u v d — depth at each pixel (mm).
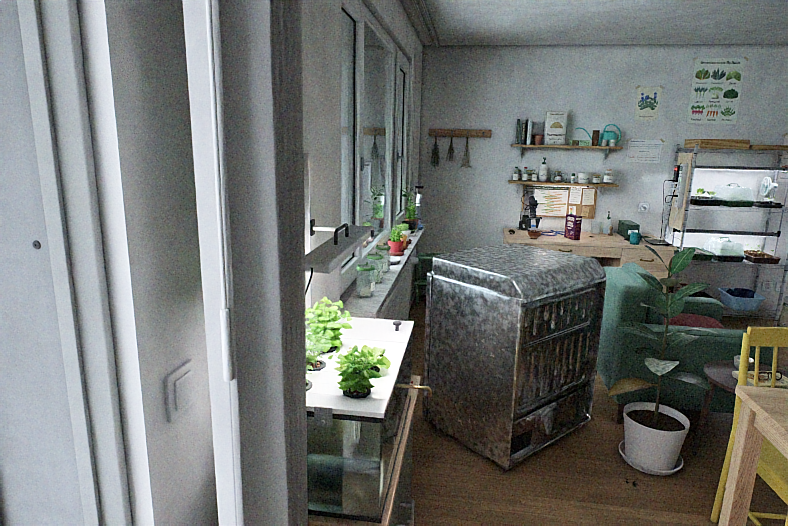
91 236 795
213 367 862
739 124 4752
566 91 4903
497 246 3108
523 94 4964
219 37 739
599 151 4977
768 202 4548
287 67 881
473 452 2739
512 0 3363
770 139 4742
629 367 2919
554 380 2693
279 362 898
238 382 894
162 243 905
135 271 835
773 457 1949
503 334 2453
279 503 961
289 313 944
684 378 2505
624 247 4493
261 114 801
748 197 4876
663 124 4844
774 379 2098
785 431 1566
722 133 4789
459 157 5180
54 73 745
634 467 2633
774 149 4372
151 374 894
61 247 795
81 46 749
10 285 859
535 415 2629
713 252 4790
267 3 766
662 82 4768
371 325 1660
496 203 5226
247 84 789
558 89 4910
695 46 4666
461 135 5115
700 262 5066
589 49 4796
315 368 1329
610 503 2370
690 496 2430
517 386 2482
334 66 1937
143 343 866
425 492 2417
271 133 809
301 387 1057
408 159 4438
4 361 895
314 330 1412
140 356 860
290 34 870
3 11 757
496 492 2428
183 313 985
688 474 2594
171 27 896
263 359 892
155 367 904
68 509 947
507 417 2500
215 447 898
